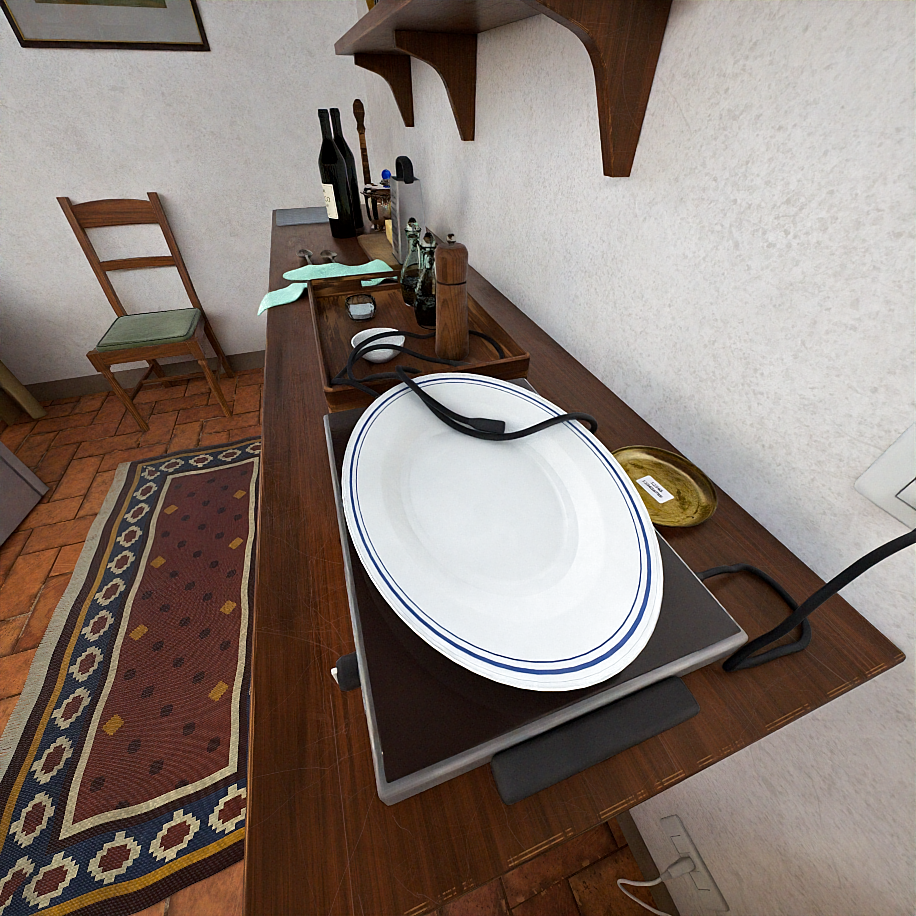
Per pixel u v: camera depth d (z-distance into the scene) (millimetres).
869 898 380
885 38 249
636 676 256
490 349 664
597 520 329
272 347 678
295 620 327
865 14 255
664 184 428
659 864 763
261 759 258
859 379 303
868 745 353
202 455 1809
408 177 848
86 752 986
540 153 629
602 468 364
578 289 614
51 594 1306
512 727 234
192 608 1270
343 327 723
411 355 611
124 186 1694
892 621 316
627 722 241
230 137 1706
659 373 495
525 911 803
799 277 326
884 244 272
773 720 276
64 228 1716
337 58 1657
